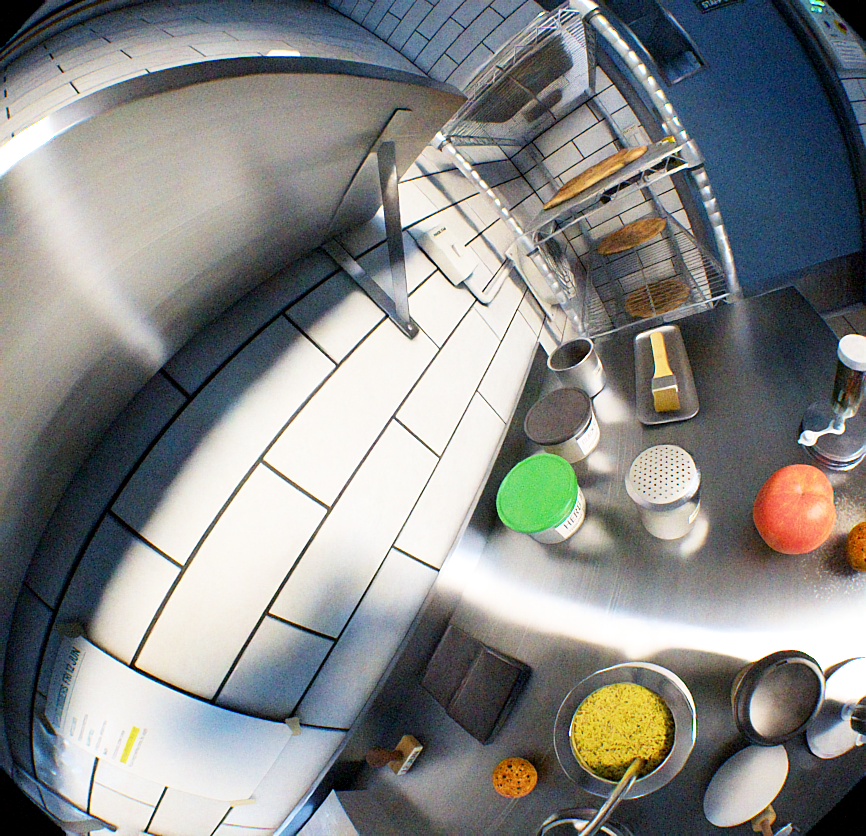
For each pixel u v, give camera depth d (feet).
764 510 0.412
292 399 0.937
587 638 0.683
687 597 0.544
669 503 0.591
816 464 0.388
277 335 0.928
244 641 0.629
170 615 0.502
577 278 3.474
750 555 0.458
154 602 0.482
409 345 1.323
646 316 2.824
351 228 1.173
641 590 0.677
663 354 1.213
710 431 0.824
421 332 1.385
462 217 1.859
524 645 0.810
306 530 0.883
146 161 0.167
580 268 3.760
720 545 0.561
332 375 1.061
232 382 0.804
